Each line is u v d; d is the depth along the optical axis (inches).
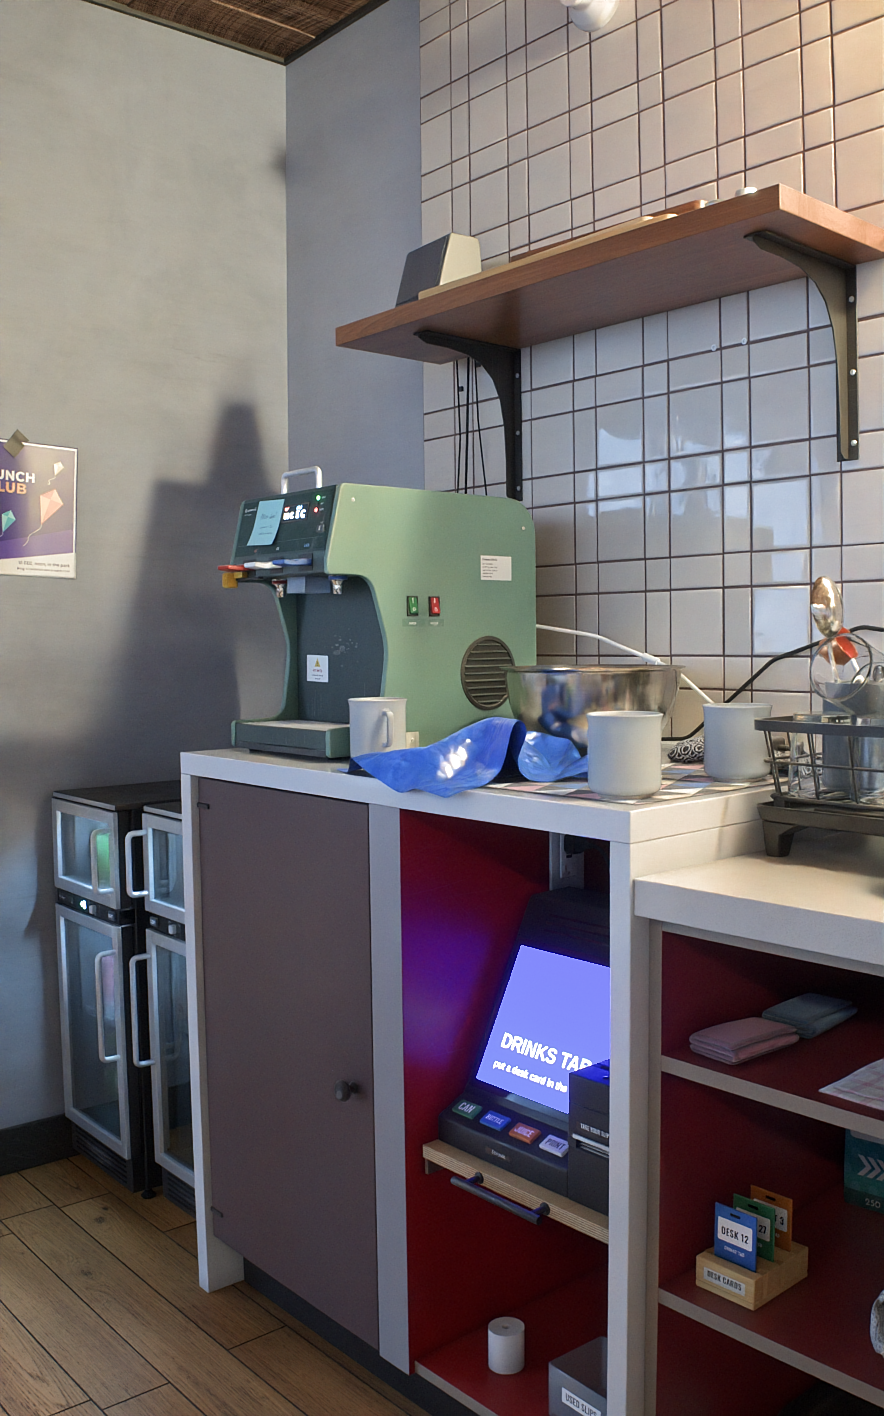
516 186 91.26
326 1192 69.95
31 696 100.13
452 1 95.90
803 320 73.22
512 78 91.19
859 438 70.75
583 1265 73.87
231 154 111.02
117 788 101.85
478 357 89.68
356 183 106.75
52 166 99.70
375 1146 66.12
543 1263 71.49
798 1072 49.01
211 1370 71.51
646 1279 52.56
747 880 50.23
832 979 60.51
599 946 63.86
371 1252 66.84
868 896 46.63
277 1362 72.47
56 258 100.30
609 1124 52.38
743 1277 50.18
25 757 99.90
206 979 79.44
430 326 84.60
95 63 101.80
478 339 88.51
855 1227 56.92
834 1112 45.23
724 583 78.52
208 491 110.64
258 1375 71.10
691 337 79.65
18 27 97.14
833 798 54.22
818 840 59.64
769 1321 48.99
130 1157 92.87
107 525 104.21
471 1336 67.27
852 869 52.09
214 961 78.53
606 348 85.25
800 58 72.38
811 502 73.48
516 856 69.02
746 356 76.46
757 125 74.93
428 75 98.42
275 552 76.52
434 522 77.42
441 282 86.73
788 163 73.41
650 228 67.30
